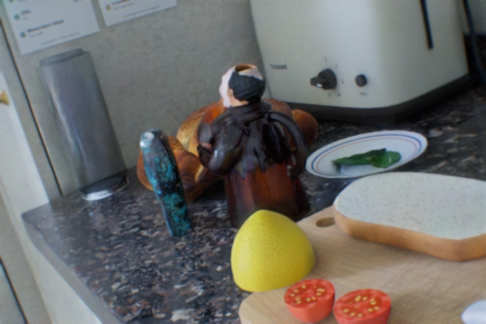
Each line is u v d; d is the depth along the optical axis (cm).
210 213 59.8
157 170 54.2
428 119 69.4
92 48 79.0
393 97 68.5
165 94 85.0
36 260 121.2
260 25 82.7
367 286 37.1
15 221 128.5
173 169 54.7
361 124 74.4
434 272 36.6
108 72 80.5
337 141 64.7
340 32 69.2
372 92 69.2
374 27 66.3
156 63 83.7
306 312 33.8
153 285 48.4
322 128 77.1
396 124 70.8
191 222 56.7
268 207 51.7
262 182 51.2
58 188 79.5
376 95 69.0
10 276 148.2
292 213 52.3
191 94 87.0
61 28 76.4
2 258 146.7
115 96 81.5
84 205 72.9
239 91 50.8
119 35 80.6
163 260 52.4
